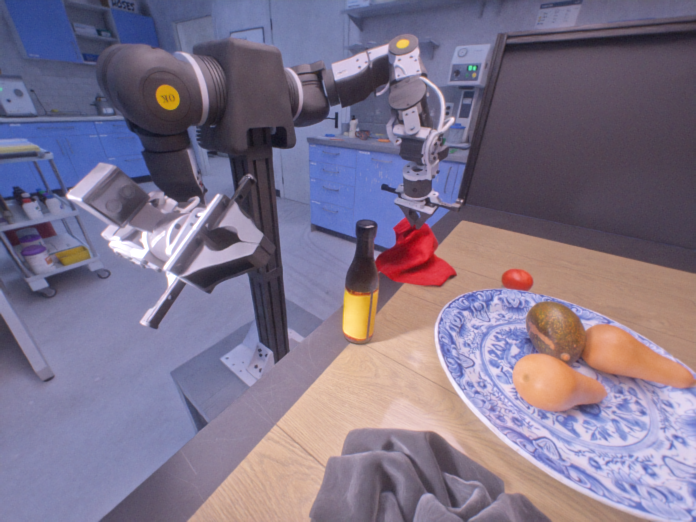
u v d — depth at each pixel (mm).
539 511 271
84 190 231
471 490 257
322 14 2503
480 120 980
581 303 573
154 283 1957
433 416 355
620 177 846
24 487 924
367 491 260
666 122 753
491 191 1066
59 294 1820
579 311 492
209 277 251
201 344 1483
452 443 328
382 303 556
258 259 222
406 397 378
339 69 560
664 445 317
